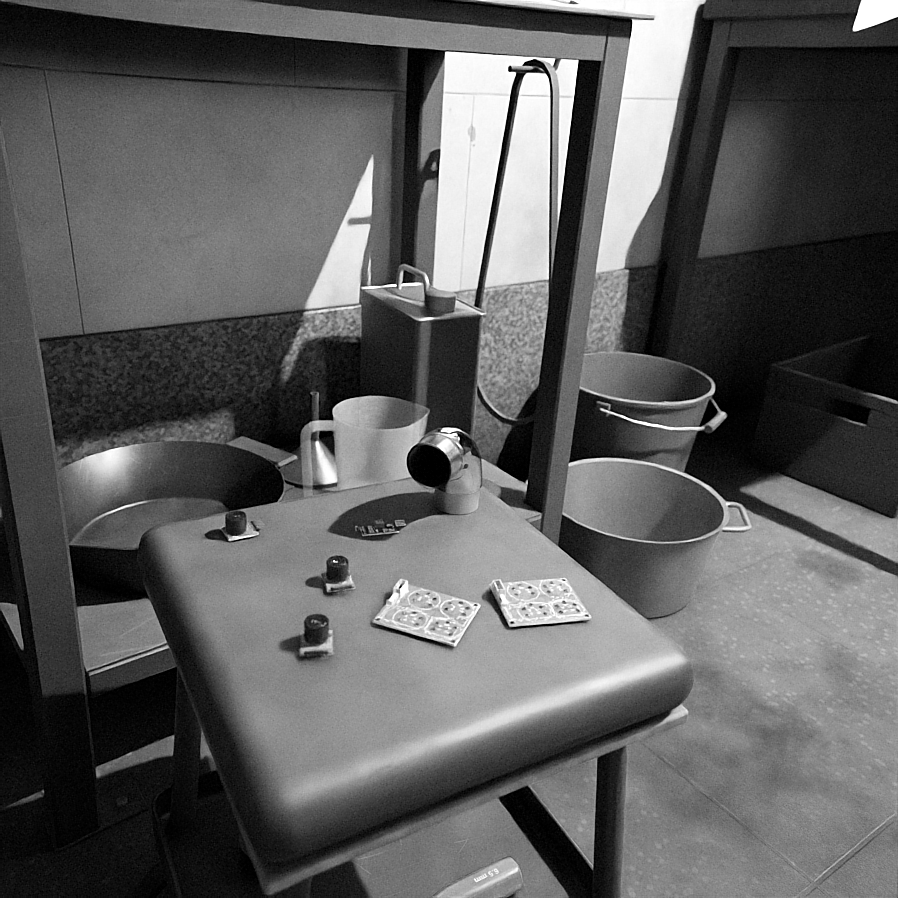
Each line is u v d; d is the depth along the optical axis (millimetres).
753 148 1767
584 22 893
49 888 847
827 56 1797
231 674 529
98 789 950
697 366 1927
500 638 575
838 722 1123
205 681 532
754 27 1469
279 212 1190
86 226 1050
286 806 448
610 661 562
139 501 1106
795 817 977
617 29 923
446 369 1143
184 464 1120
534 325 1564
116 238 1075
